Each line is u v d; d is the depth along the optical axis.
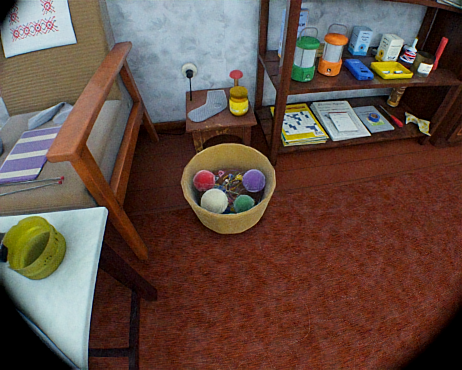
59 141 0.445
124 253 0.855
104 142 0.707
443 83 0.945
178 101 1.239
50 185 0.573
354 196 1.027
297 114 1.247
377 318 0.693
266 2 0.923
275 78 0.920
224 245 0.882
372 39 1.150
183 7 0.922
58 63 0.772
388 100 1.346
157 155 1.213
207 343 0.662
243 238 0.900
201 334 0.680
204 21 0.977
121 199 0.685
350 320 0.696
